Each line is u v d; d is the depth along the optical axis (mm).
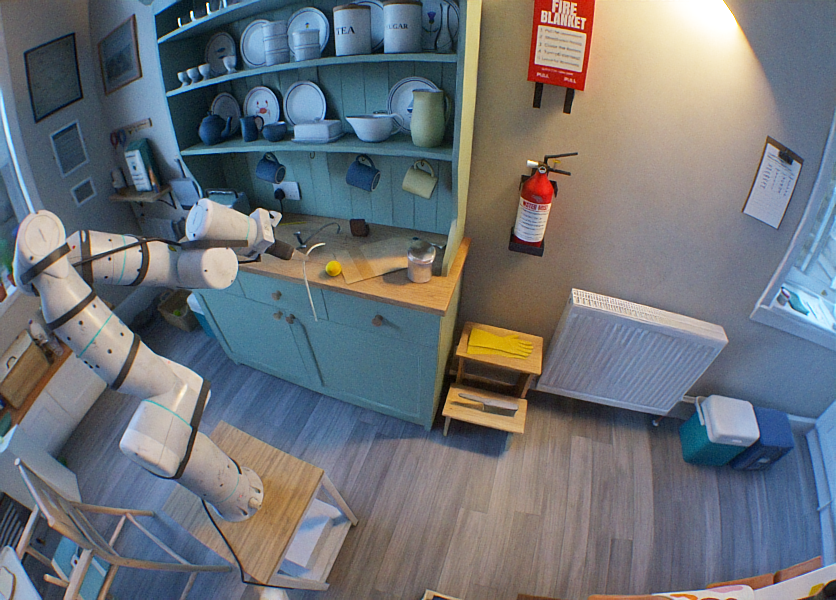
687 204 920
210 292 1413
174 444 460
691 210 925
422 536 1230
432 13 779
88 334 372
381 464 1482
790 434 1031
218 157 1381
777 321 972
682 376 1247
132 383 436
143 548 1005
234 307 1433
